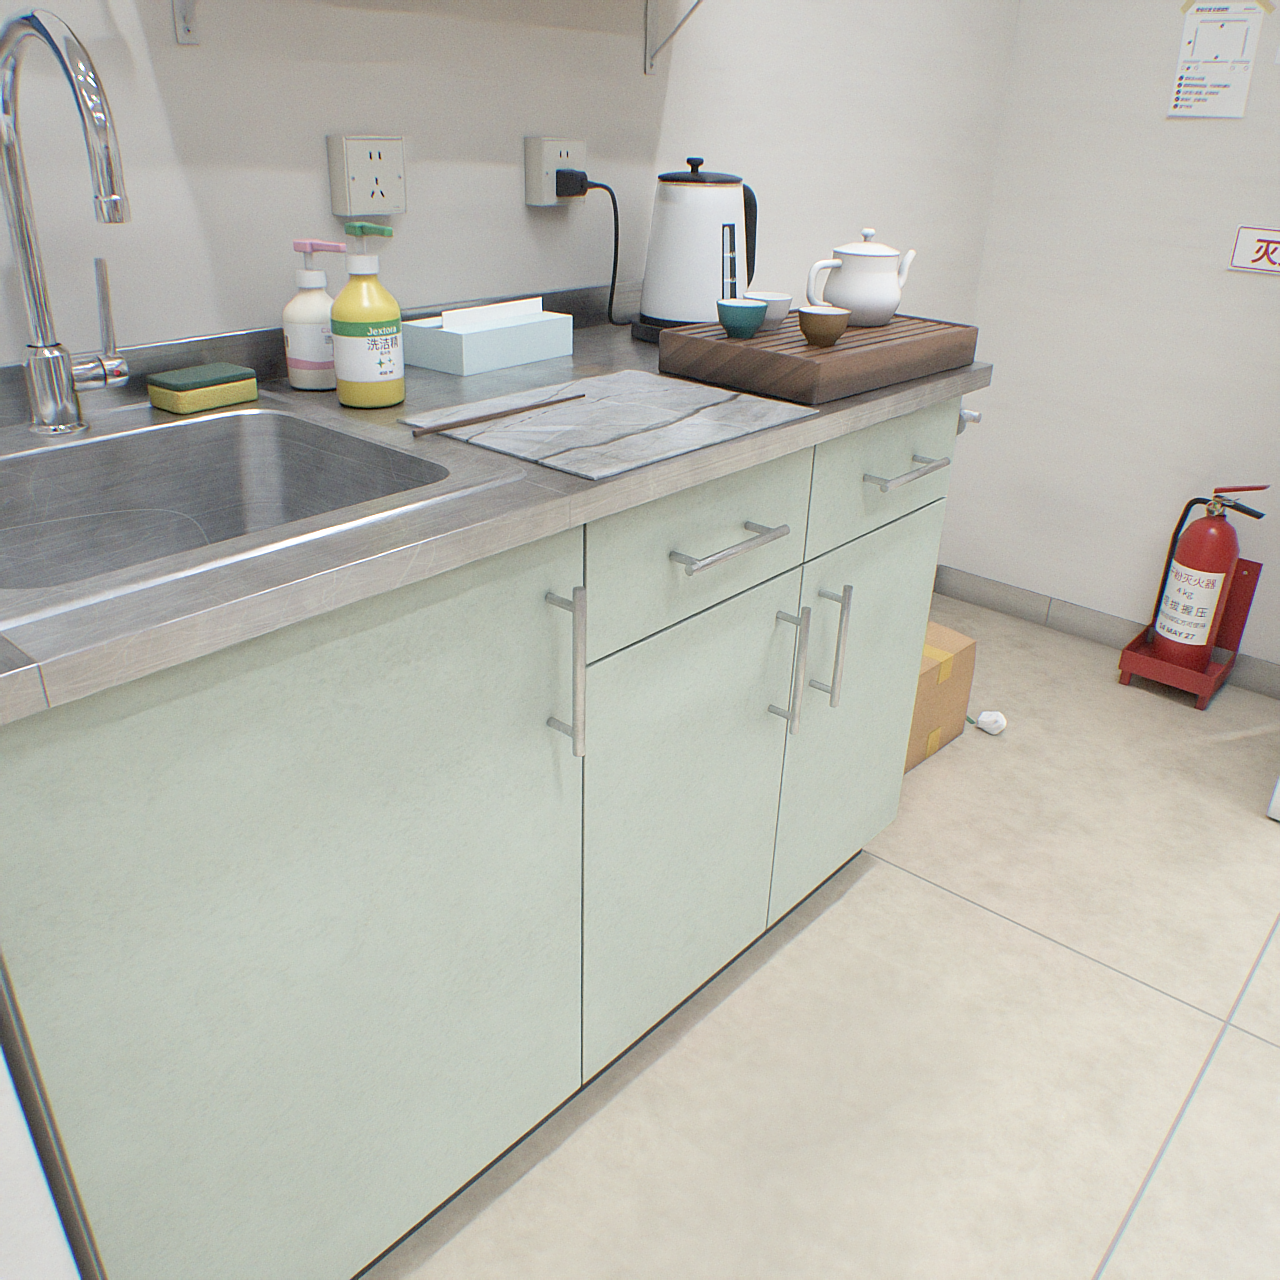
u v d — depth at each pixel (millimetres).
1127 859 1872
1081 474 2573
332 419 1090
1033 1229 1226
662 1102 1380
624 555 1036
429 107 1309
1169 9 2146
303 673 791
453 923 1010
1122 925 1713
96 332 1095
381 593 824
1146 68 2208
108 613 666
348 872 887
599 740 1097
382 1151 1034
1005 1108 1383
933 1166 1302
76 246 1055
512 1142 1207
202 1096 839
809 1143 1329
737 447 1062
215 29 1089
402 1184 1074
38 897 684
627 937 1260
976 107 2326
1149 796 2053
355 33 1206
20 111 979
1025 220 2472
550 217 1511
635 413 1141
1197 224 2240
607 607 1041
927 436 1455
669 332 1322
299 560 753
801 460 1228
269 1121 904
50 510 994
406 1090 1033
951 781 2084
